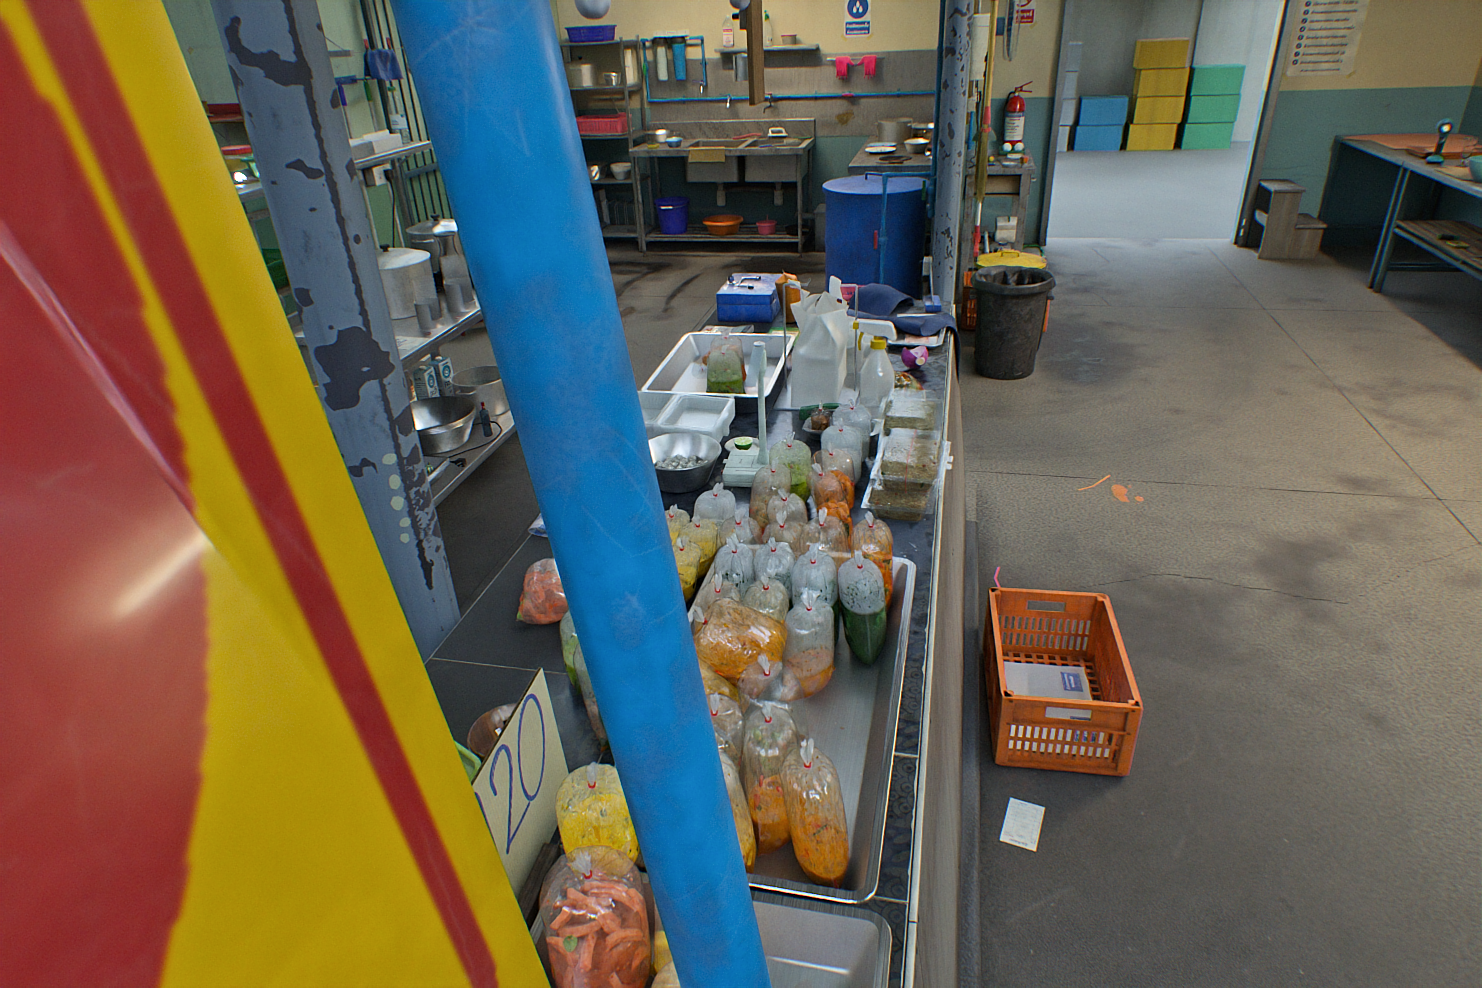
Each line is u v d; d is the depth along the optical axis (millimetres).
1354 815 2227
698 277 6941
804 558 1404
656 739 219
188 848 96
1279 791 2303
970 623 2812
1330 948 1925
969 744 2359
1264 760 2396
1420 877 2066
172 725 95
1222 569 3182
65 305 85
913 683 1336
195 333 99
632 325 5957
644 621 205
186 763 96
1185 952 1932
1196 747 2448
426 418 3989
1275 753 2416
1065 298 6048
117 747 89
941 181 4252
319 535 116
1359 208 6771
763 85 2764
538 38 157
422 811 135
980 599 3090
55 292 85
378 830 125
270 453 109
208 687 99
